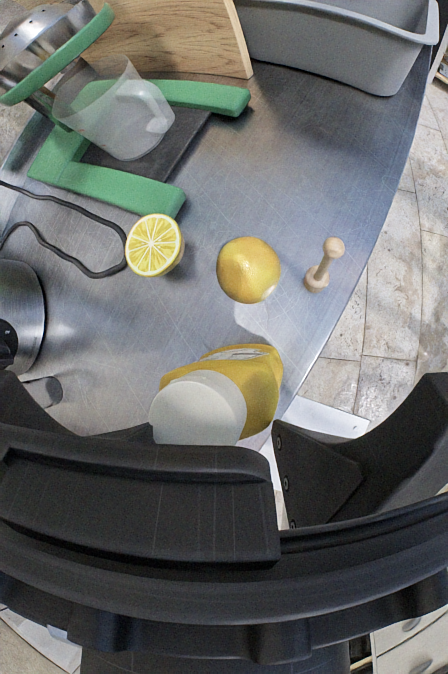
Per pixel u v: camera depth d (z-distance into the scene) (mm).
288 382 243
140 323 279
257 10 120
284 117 221
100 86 247
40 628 481
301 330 237
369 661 416
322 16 99
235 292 228
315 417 1038
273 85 219
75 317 303
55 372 318
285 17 119
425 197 840
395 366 948
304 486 88
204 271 257
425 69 148
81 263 292
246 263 208
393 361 950
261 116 228
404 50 92
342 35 115
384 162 199
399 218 892
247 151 236
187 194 256
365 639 644
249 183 239
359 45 118
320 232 226
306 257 231
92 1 54
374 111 191
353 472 55
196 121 236
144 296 275
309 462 85
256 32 159
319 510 72
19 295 267
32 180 321
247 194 240
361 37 105
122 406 292
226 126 239
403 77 137
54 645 440
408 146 187
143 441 105
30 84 93
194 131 238
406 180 857
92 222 289
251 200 240
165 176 250
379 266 939
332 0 139
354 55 137
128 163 260
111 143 266
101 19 74
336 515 63
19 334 271
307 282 210
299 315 237
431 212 840
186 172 255
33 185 321
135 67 248
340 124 206
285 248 236
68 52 84
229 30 144
